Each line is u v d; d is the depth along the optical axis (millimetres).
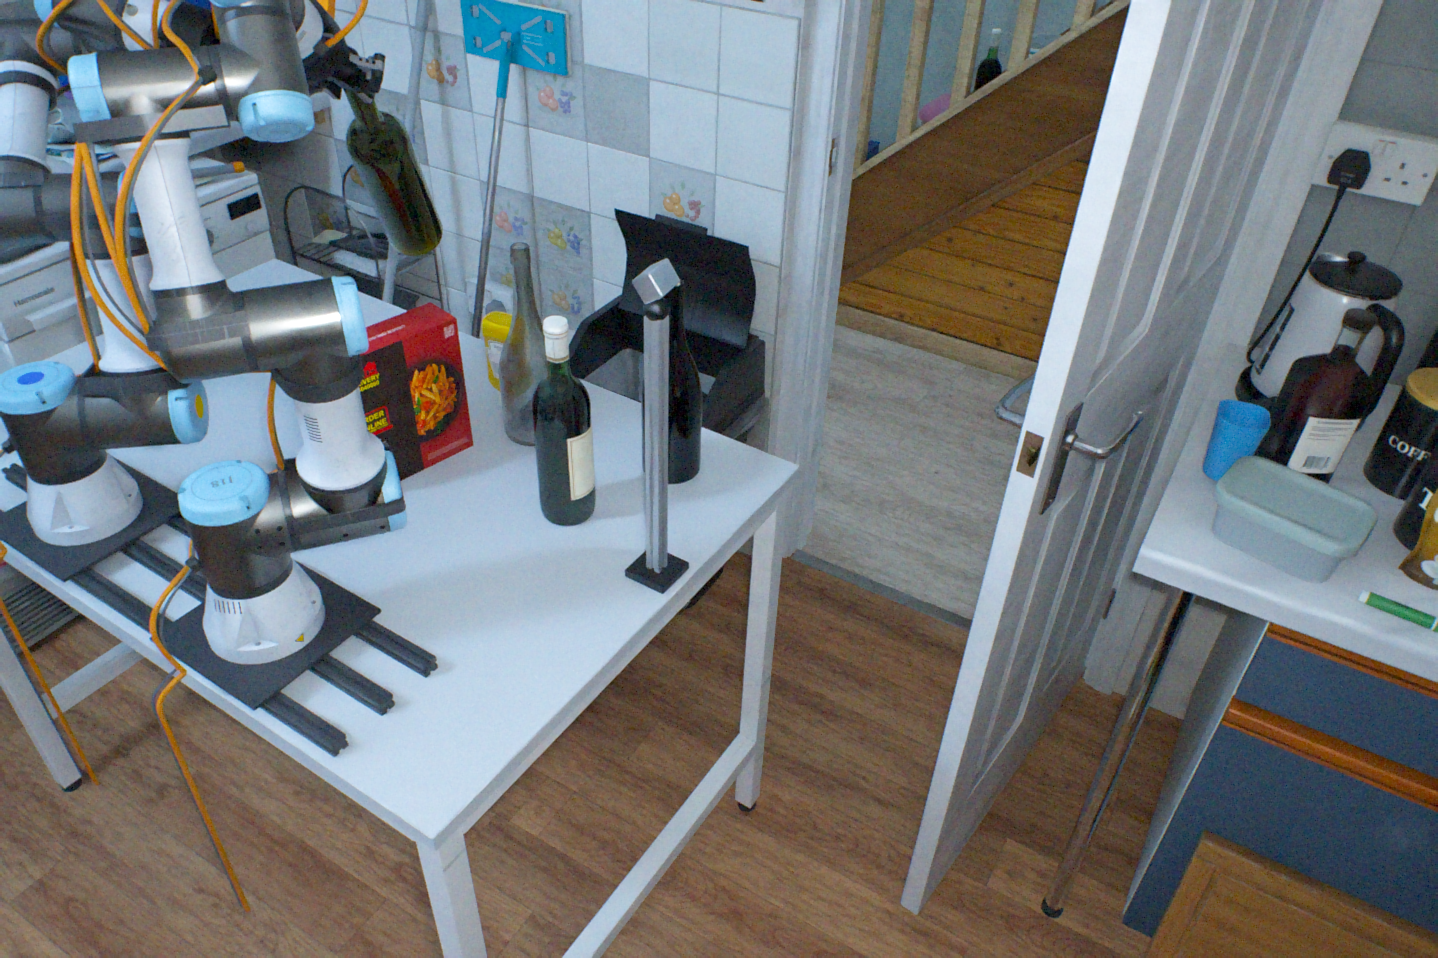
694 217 2135
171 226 907
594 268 2353
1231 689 1446
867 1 1877
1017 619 1483
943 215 3104
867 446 2958
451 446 1517
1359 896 1458
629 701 2209
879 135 4048
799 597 2469
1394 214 1532
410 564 1342
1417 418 1354
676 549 1378
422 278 2686
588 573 1337
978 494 2797
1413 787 1312
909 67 2933
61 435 1241
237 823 1955
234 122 2329
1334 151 1501
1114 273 1142
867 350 3376
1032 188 2942
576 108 2150
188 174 914
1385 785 1348
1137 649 2175
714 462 1531
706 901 1855
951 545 2631
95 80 855
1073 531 1563
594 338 2227
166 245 910
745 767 1924
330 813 1977
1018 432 3031
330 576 1321
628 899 1620
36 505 1296
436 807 1059
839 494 2782
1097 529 1745
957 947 1800
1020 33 2735
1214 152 1291
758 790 1988
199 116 888
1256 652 1347
